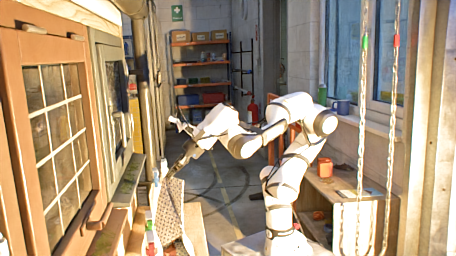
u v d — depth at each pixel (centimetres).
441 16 137.7
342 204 171.9
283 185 141.5
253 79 489.7
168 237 128.1
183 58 653.6
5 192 49.2
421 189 155.4
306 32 284.2
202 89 666.5
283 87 526.0
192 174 410.6
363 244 176.9
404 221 154.8
